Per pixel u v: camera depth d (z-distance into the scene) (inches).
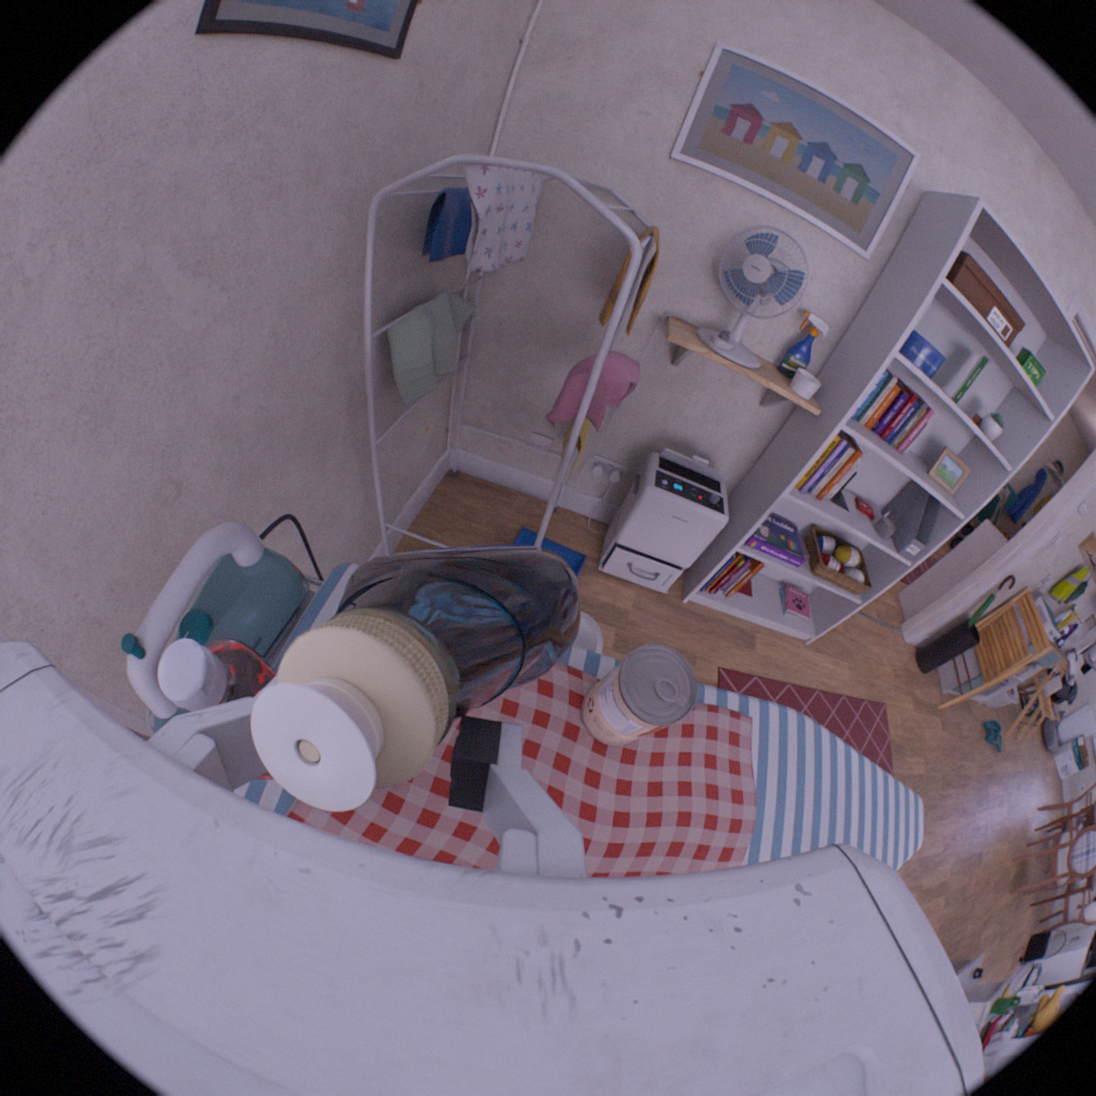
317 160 12.78
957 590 62.80
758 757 15.77
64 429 6.74
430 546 58.94
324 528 35.63
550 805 2.45
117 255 5.56
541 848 2.04
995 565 52.29
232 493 20.93
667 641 59.43
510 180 20.86
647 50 16.57
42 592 6.71
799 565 53.71
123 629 12.76
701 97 19.86
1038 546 41.58
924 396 35.91
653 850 12.33
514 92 22.96
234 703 2.39
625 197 31.99
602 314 32.02
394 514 53.45
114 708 11.67
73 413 7.01
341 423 31.97
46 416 5.48
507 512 67.03
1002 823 43.99
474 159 15.18
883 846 13.11
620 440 58.09
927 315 28.39
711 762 15.20
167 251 8.13
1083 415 50.80
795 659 63.43
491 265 25.65
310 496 31.27
